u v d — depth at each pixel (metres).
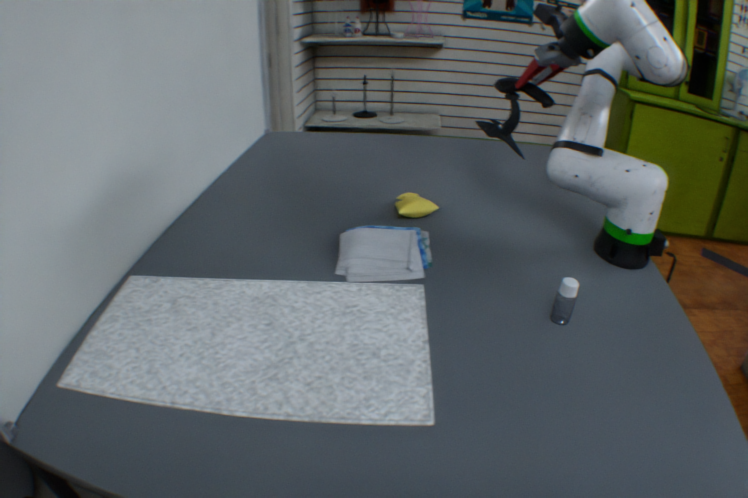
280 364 0.756
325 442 0.630
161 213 1.129
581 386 0.713
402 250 1.004
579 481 0.559
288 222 1.192
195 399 0.681
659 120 2.310
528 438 0.631
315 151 1.667
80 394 0.667
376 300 0.908
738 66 2.337
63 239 0.747
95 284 0.864
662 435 0.607
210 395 0.690
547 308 0.893
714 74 2.342
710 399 0.654
